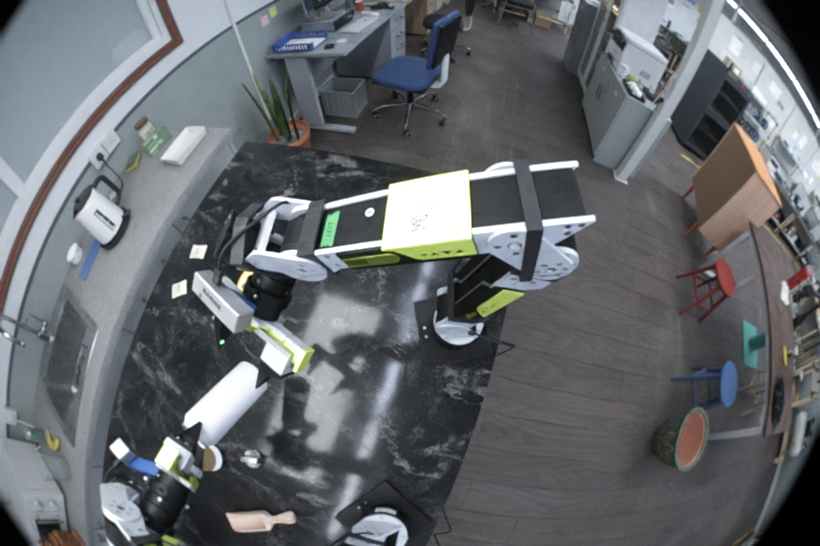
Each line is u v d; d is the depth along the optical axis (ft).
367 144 6.868
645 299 4.934
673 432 2.992
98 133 2.376
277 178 2.691
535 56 9.234
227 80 4.521
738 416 3.089
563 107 7.612
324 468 1.661
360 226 0.894
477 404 1.815
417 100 7.030
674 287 4.976
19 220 1.369
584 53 7.524
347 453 1.708
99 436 1.777
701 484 2.655
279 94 6.290
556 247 0.721
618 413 4.045
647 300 4.920
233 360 1.985
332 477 1.633
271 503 1.526
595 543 2.860
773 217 5.155
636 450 3.633
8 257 1.225
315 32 5.147
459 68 8.470
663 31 8.425
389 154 6.688
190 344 2.035
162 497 0.705
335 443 1.738
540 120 7.249
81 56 1.443
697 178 5.182
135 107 2.851
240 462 1.654
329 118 7.412
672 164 6.746
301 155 2.804
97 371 1.848
